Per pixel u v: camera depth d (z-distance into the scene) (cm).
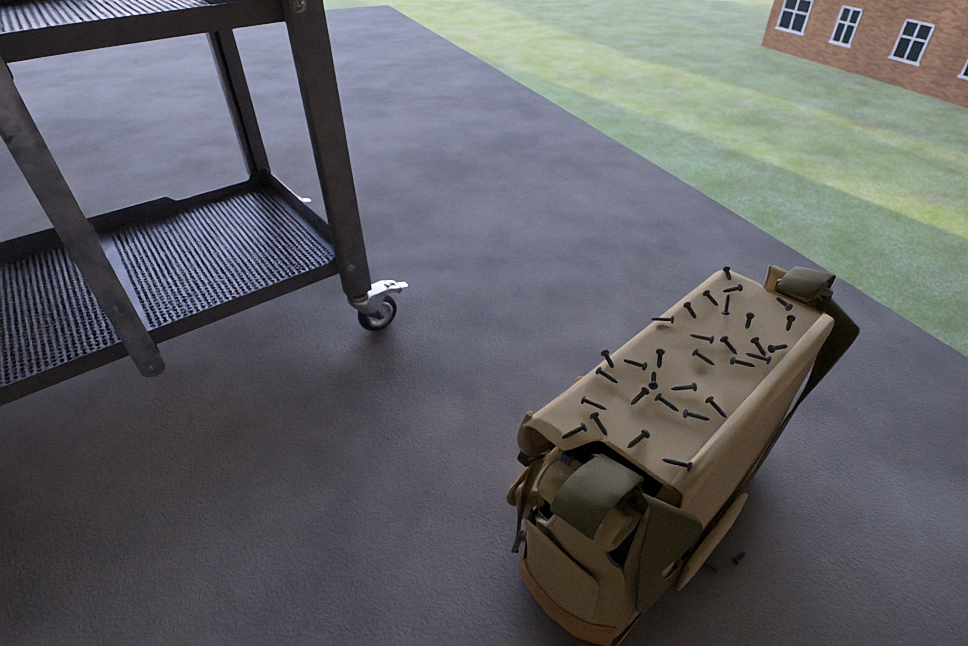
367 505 66.8
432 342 90.4
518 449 73.3
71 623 55.9
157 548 62.4
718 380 44.6
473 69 220.4
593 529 34.6
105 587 58.9
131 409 79.2
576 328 92.8
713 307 52.0
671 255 110.5
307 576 59.9
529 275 105.3
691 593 58.0
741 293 53.7
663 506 35.7
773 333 49.0
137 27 52.7
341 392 81.7
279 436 75.2
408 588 58.8
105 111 185.3
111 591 58.5
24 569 60.4
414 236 117.1
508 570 60.3
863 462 70.8
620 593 43.2
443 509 66.3
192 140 162.7
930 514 64.7
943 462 70.5
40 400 80.6
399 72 218.0
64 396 81.3
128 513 66.0
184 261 85.3
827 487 68.0
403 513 65.9
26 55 48.6
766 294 53.6
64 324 73.1
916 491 67.2
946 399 79.2
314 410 78.9
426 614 56.7
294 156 152.0
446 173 142.0
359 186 136.5
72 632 55.2
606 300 98.9
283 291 79.0
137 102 192.5
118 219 93.7
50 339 70.9
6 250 85.7
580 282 103.3
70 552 62.0
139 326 65.7
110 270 60.4
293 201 98.6
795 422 76.3
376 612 56.9
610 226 119.8
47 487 68.8
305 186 136.8
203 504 66.9
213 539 63.3
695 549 56.0
